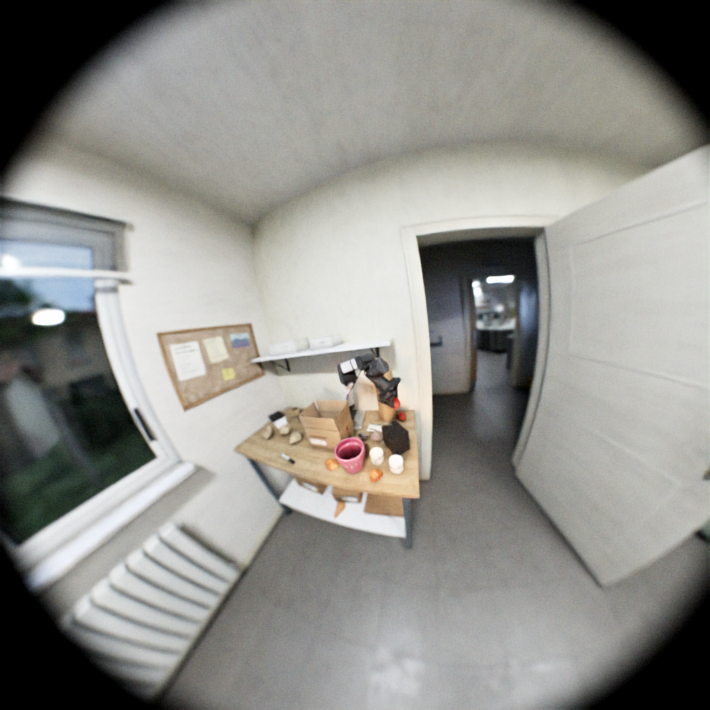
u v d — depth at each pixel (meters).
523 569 0.362
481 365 3.653
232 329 0.872
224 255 0.782
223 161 0.396
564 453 0.553
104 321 0.249
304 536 0.786
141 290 0.368
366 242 0.819
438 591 0.409
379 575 0.539
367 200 0.740
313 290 0.981
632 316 0.244
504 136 0.385
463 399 2.352
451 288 2.188
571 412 0.542
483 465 1.151
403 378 0.991
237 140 0.331
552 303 0.616
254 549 0.622
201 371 0.659
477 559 0.507
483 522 0.703
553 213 0.483
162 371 0.468
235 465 0.748
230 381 0.833
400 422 0.903
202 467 0.558
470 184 0.576
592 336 0.423
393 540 0.739
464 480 1.070
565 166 0.349
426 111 0.342
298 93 0.228
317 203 0.806
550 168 0.391
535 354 2.056
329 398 1.185
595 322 0.400
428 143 0.519
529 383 2.074
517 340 2.131
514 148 0.417
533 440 0.804
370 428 0.890
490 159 0.489
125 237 0.256
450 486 1.055
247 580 0.441
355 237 0.824
